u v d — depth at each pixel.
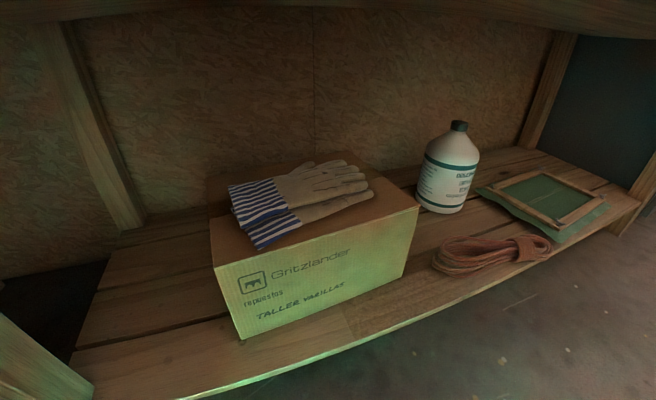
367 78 0.799
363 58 0.761
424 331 0.601
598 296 0.640
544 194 0.749
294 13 0.637
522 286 0.695
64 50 0.445
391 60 0.794
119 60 0.558
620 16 0.339
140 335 0.441
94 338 0.420
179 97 0.649
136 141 0.664
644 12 0.288
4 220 0.627
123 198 0.642
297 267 0.390
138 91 0.607
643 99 0.760
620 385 0.448
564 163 1.025
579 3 0.287
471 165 0.647
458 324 0.611
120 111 0.614
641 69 0.747
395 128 0.936
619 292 0.643
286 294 0.413
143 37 0.553
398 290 0.519
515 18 0.561
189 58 0.611
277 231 0.365
